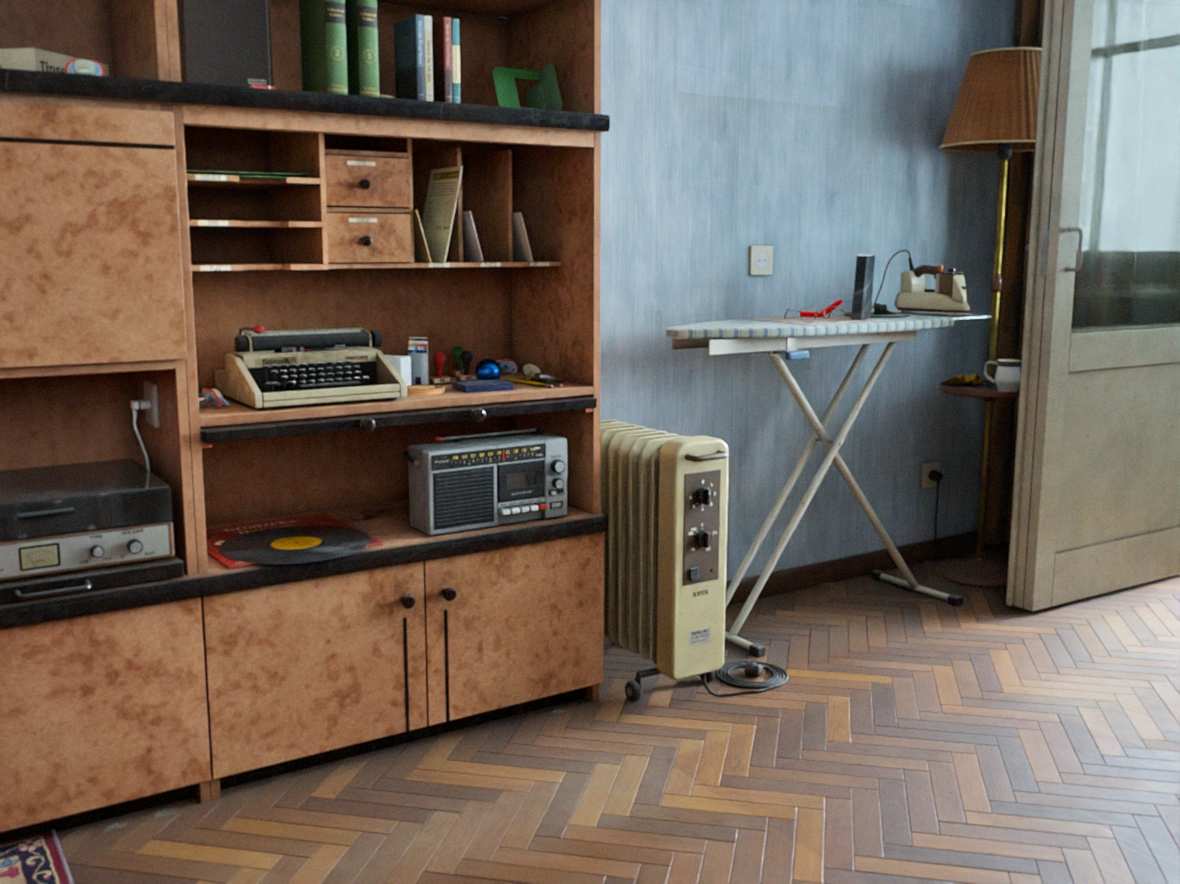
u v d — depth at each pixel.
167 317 2.011
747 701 2.688
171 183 1.983
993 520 3.925
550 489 2.538
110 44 2.261
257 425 2.147
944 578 3.668
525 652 2.529
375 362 2.405
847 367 3.554
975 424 3.935
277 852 2.016
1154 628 3.209
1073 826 2.115
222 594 2.135
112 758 2.065
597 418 2.571
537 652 2.546
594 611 2.618
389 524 2.504
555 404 2.483
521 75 2.500
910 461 3.777
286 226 2.182
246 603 2.162
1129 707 2.660
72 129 1.886
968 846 2.044
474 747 2.438
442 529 2.403
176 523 2.154
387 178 2.353
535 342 2.754
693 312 3.190
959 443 3.903
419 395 2.395
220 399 2.203
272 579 2.169
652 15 2.979
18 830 2.046
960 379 3.625
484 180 2.635
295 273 2.529
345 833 2.081
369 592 2.300
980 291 3.852
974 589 3.566
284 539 2.343
